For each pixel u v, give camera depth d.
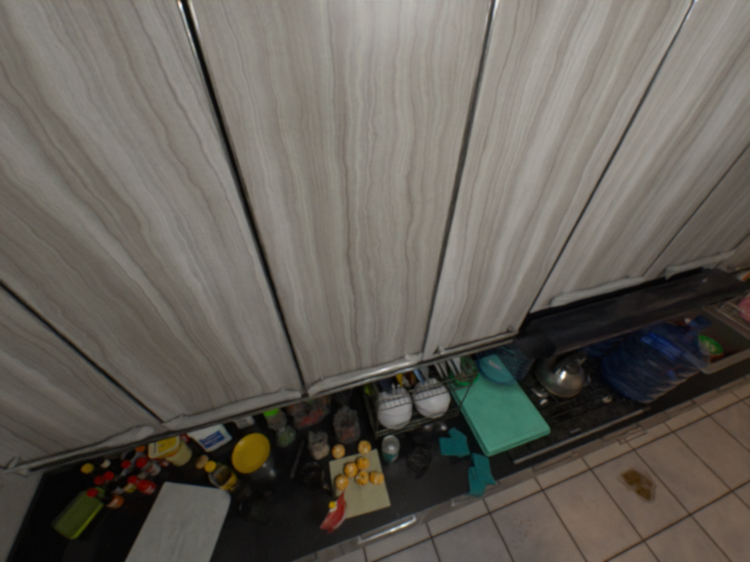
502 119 0.473
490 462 1.288
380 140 0.438
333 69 0.363
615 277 0.948
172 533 1.106
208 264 0.488
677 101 0.552
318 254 0.541
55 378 0.548
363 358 0.817
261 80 0.349
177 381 0.654
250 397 0.780
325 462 1.292
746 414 2.207
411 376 1.140
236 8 0.303
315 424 1.415
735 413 2.215
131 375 0.601
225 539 1.096
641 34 0.446
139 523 1.129
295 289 0.580
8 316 0.443
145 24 0.291
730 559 1.599
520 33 0.397
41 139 0.323
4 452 0.639
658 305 0.982
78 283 0.443
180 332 0.565
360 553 1.650
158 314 0.523
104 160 0.354
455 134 0.466
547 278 0.830
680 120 0.586
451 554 1.644
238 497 1.195
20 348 0.485
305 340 0.692
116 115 0.330
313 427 1.404
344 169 0.451
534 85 0.451
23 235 0.379
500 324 0.923
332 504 0.991
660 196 0.734
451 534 1.711
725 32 0.485
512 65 0.422
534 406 1.468
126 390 0.625
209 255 0.478
